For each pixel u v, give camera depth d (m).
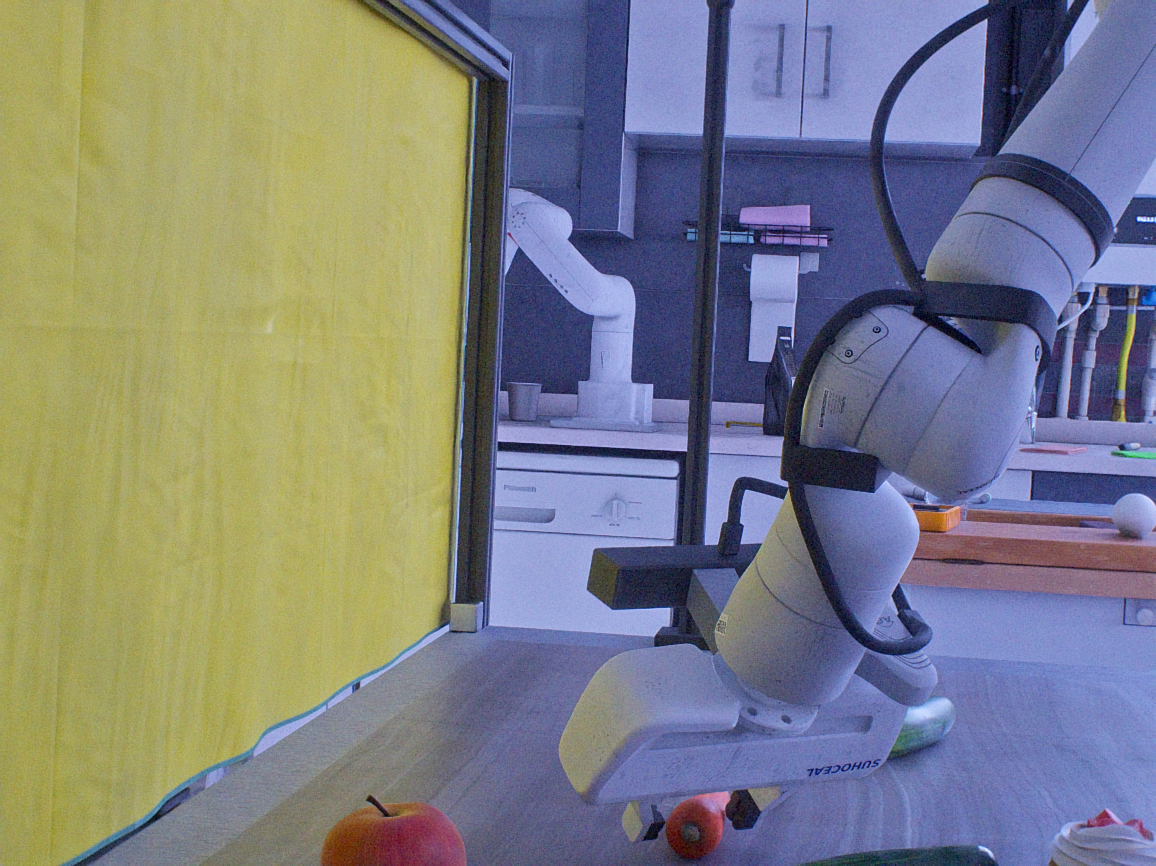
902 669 1.070
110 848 1.428
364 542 1.644
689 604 1.129
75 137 1.010
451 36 1.688
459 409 1.994
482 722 1.494
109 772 1.100
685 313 4.448
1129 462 3.745
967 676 1.817
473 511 1.981
